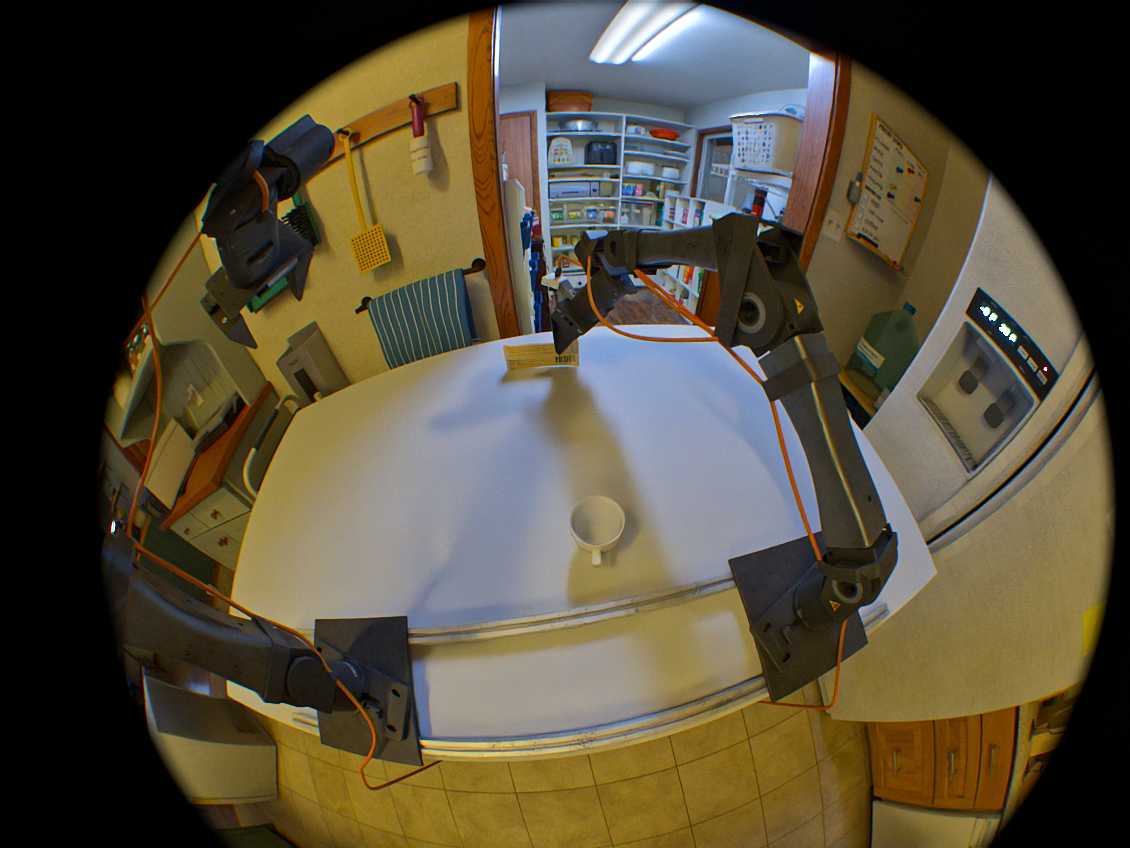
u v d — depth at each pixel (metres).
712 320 1.283
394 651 0.269
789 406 0.217
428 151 0.212
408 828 0.517
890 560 0.189
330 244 0.308
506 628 0.306
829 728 0.794
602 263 0.352
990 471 0.214
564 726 0.267
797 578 0.332
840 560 0.223
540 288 1.708
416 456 0.451
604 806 0.699
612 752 0.819
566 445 0.464
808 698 0.883
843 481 0.195
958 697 0.243
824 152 0.228
